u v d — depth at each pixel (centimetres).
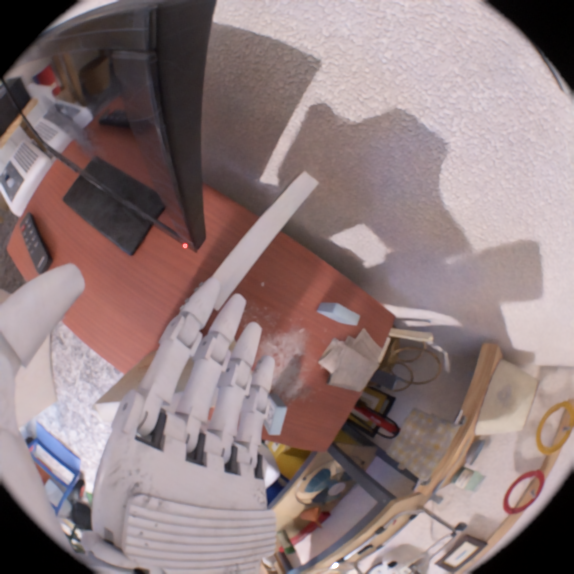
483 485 21.0
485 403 32.4
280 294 38.9
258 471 7.7
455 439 32.9
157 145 6.7
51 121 6.8
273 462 61.1
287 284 39.4
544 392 21.7
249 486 6.3
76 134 8.2
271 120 24.9
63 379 60.4
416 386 80.1
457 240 25.7
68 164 19.1
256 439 9.2
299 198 18.1
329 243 50.5
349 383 39.9
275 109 22.7
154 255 32.3
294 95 19.4
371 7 5.1
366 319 44.6
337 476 58.0
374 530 25.2
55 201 24.5
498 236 19.0
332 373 40.1
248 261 16.3
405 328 75.9
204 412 7.6
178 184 10.7
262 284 38.0
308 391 39.1
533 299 19.9
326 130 22.8
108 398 12.3
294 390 38.2
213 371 9.2
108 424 66.7
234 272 15.9
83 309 26.9
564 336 14.8
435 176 19.7
